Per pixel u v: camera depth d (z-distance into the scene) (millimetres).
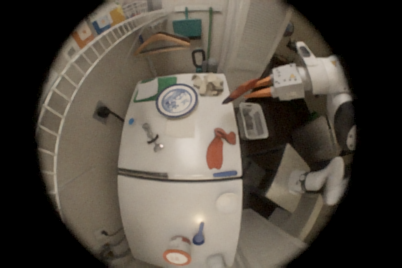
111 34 272
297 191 360
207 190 400
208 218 352
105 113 408
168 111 514
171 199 387
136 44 595
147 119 519
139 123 513
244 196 1184
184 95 551
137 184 406
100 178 360
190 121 507
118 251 187
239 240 473
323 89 74
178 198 389
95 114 359
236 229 318
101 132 416
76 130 236
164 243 292
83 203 182
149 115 527
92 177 303
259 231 519
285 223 619
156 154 457
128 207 359
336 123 51
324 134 628
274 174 471
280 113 1623
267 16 243
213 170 429
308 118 1576
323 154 638
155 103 518
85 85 254
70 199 116
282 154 507
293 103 1729
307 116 1610
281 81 161
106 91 426
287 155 478
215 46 766
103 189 358
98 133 392
